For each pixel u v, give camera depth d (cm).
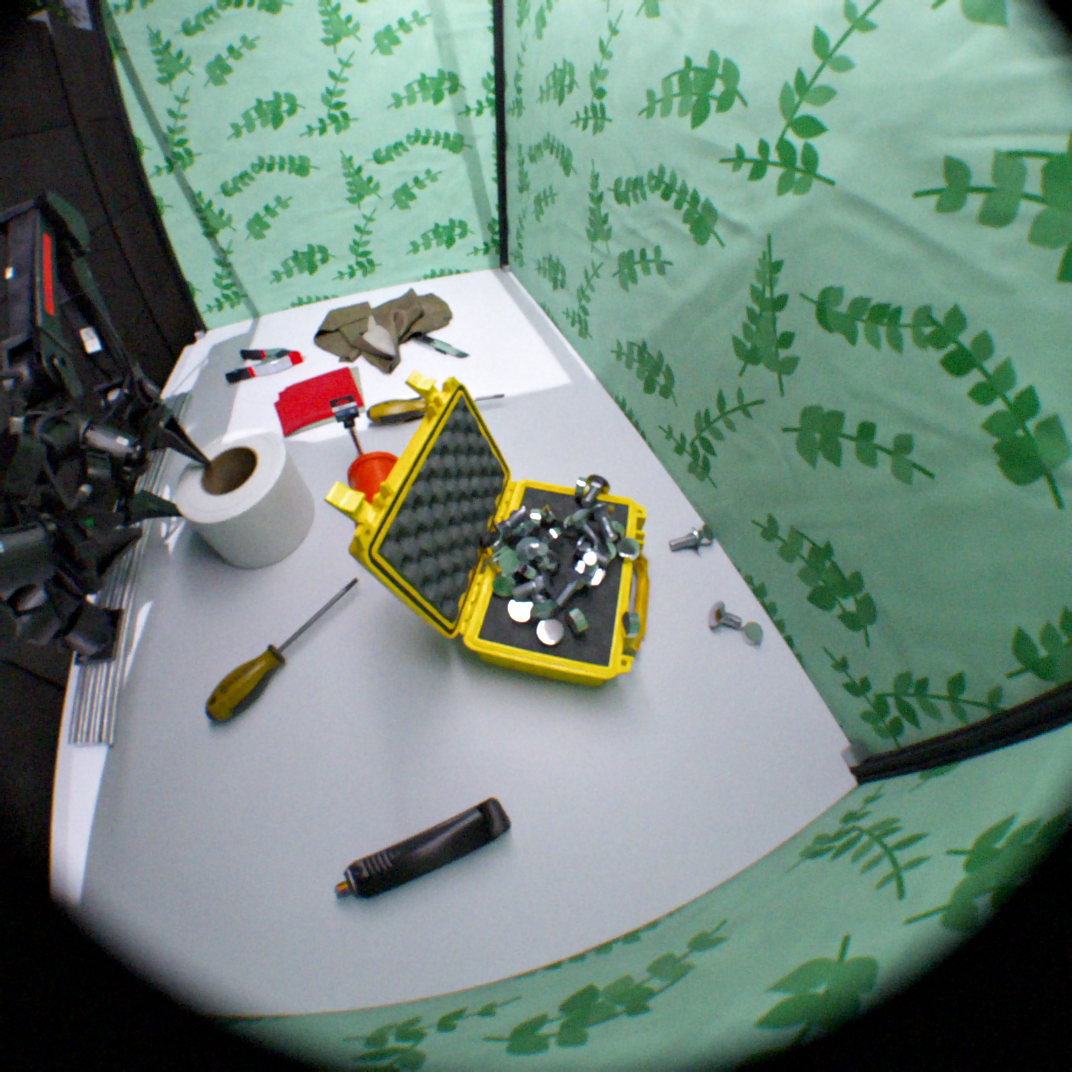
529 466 60.3
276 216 82.1
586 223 63.8
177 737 31.3
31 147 93.1
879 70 18.0
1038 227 13.0
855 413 28.8
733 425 43.9
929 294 20.8
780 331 34.5
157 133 59.7
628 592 39.7
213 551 48.4
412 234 97.3
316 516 53.4
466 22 68.2
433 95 77.1
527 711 37.1
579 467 60.2
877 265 23.8
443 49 70.9
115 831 22.6
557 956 20.9
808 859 20.7
